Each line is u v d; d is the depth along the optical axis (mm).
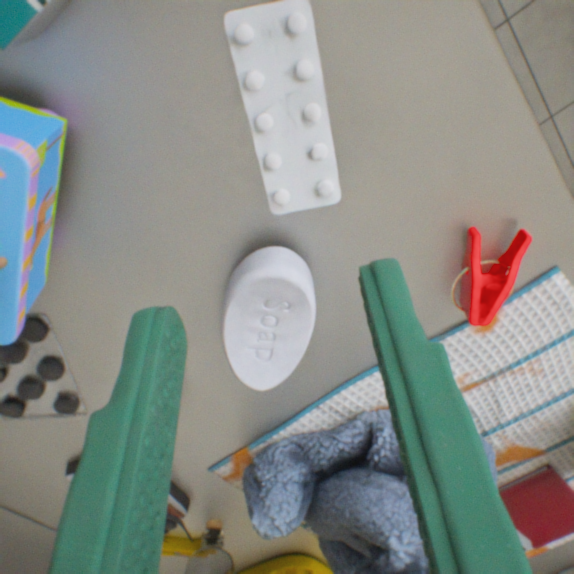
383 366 115
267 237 281
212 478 406
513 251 294
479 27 227
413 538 303
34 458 373
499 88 244
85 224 267
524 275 314
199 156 251
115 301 297
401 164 263
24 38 193
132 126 239
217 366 335
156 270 287
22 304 221
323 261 294
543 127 1153
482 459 89
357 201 273
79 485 99
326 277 301
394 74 236
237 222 274
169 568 486
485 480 86
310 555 495
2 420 347
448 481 87
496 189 277
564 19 1021
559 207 287
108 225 268
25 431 355
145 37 218
